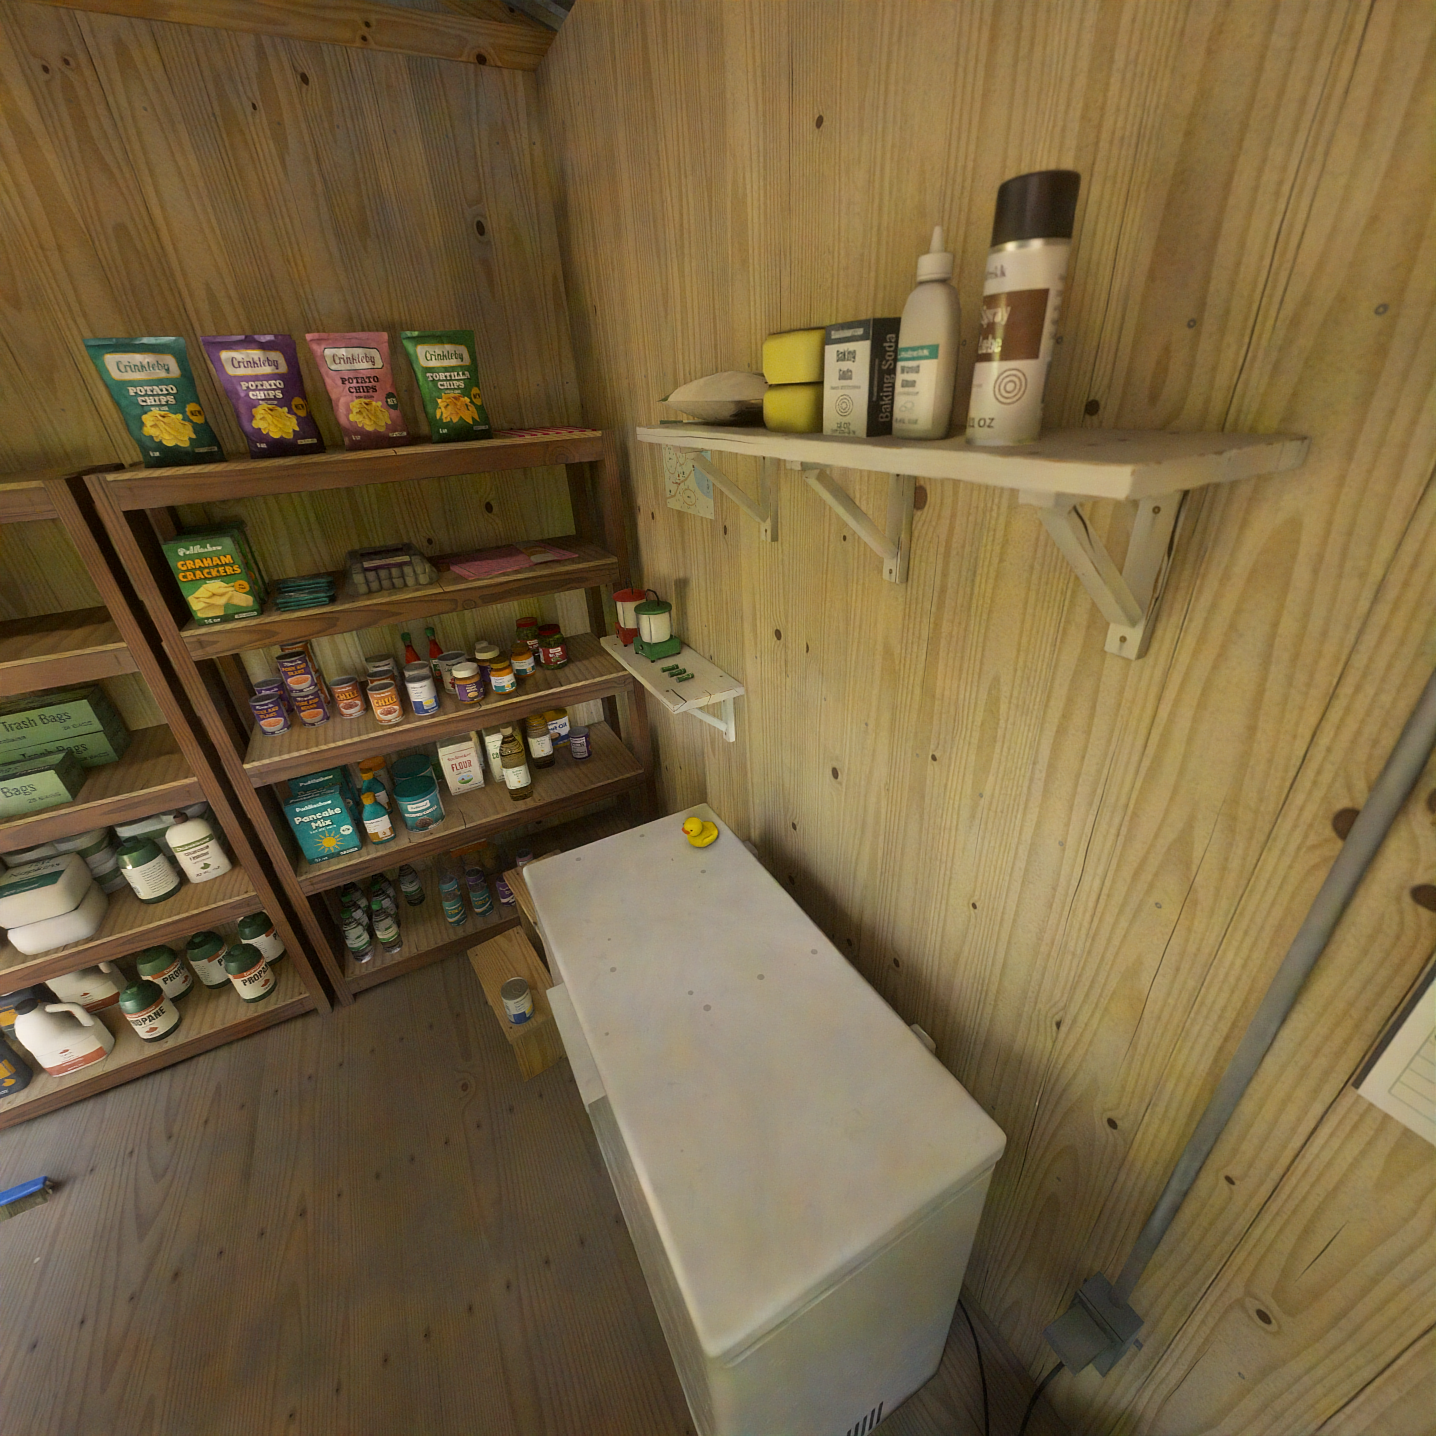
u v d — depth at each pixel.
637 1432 1.240
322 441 1.713
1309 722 0.585
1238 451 0.489
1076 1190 1.019
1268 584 0.586
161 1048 1.913
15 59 1.374
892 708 1.114
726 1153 0.889
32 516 1.340
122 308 1.589
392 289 1.817
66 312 1.549
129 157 1.500
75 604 1.767
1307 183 0.496
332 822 1.925
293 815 1.866
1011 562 0.823
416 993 2.184
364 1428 1.265
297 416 1.533
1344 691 0.557
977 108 0.709
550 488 2.229
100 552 1.412
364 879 2.479
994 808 0.961
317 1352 1.370
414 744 1.907
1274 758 0.618
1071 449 0.534
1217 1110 0.743
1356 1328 0.689
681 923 1.272
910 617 1.015
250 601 1.597
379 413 1.595
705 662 1.758
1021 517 0.793
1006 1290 1.273
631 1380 1.305
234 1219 1.604
